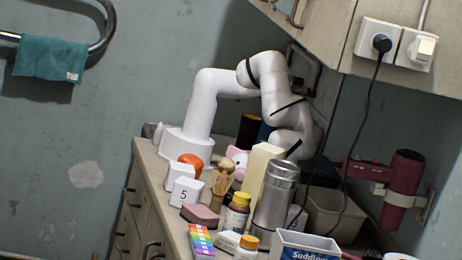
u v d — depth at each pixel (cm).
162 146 314.0
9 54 367.7
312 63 355.0
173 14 375.1
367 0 232.3
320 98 349.1
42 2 364.8
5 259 389.2
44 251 391.2
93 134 382.0
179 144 307.8
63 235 390.9
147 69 379.0
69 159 383.0
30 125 376.5
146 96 381.8
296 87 353.1
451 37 238.7
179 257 241.5
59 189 385.5
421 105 276.4
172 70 380.9
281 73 281.1
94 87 377.1
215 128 390.4
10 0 362.4
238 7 378.9
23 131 376.6
